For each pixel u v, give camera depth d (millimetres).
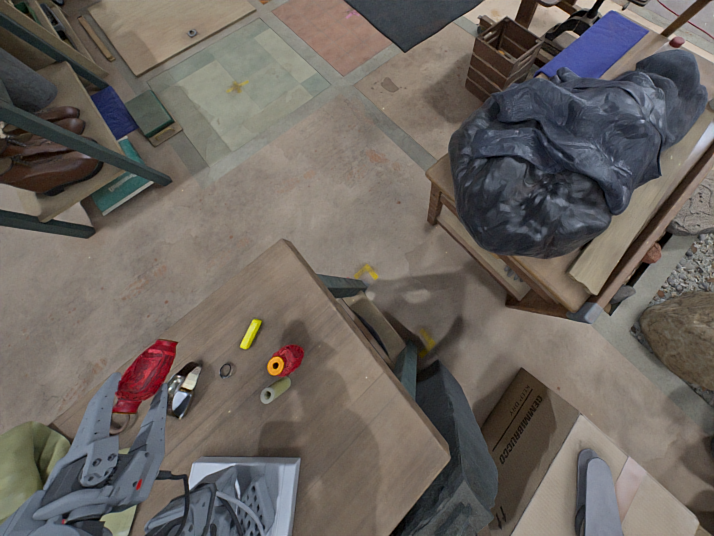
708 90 899
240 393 410
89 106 1418
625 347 1152
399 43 1817
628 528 634
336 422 394
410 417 394
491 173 619
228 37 1888
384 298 1247
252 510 335
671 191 773
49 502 209
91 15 2007
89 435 232
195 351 432
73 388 1148
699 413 1065
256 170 1503
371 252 1324
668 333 1046
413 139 1556
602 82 708
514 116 683
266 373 419
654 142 595
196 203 1441
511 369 1134
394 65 1756
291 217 1399
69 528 202
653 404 1079
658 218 729
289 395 408
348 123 1602
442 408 654
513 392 1050
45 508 204
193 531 261
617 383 1107
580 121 615
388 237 1349
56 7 1912
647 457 1021
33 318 1253
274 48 1838
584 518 616
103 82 1719
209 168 1516
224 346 434
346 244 1341
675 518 638
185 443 390
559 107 644
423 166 1487
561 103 637
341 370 418
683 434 1042
